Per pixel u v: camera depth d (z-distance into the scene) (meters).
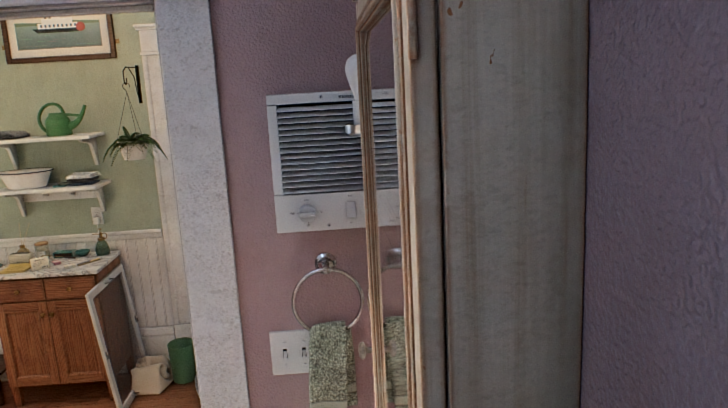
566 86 0.395
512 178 0.405
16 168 3.662
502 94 0.393
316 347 1.357
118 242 3.824
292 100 1.249
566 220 0.413
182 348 3.724
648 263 0.335
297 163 1.272
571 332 0.430
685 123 0.291
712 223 0.275
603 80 0.375
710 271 0.279
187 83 1.288
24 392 3.759
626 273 0.361
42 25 3.521
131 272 3.869
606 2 0.363
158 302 3.922
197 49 1.276
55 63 3.581
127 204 3.780
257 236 1.386
